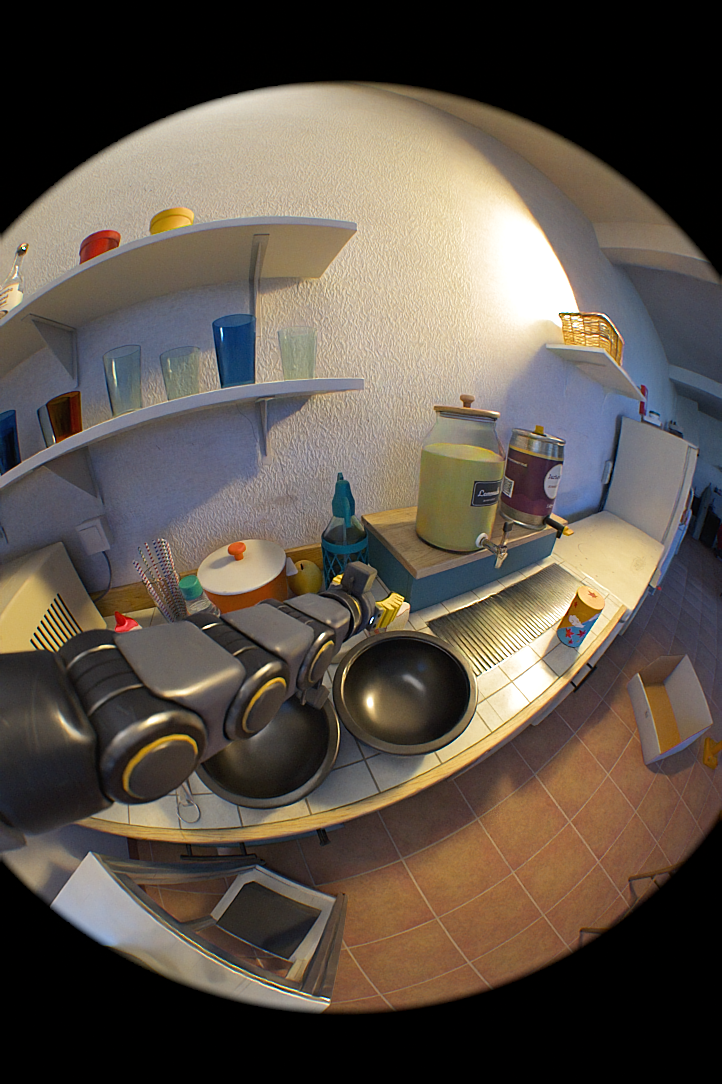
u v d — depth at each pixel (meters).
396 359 0.536
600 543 0.860
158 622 0.553
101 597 0.501
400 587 0.587
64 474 0.307
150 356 0.357
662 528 0.836
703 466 1.949
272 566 0.474
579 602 0.401
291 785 0.256
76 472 0.348
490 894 0.295
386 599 0.293
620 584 0.620
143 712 0.051
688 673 0.561
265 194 0.210
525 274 0.454
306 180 0.201
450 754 0.307
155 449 0.456
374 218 0.310
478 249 0.393
